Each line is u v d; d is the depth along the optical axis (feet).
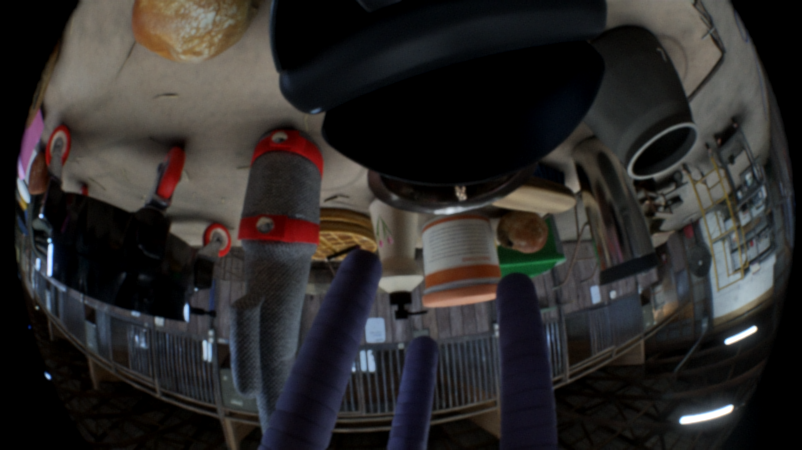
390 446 0.285
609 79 0.496
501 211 1.610
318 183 0.894
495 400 9.504
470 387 12.433
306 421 0.165
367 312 0.292
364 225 1.483
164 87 0.503
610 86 0.502
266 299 0.591
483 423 10.446
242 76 0.577
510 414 0.189
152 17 0.186
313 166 0.847
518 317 0.273
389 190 0.850
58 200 0.309
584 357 16.987
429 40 0.251
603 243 0.817
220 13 0.277
